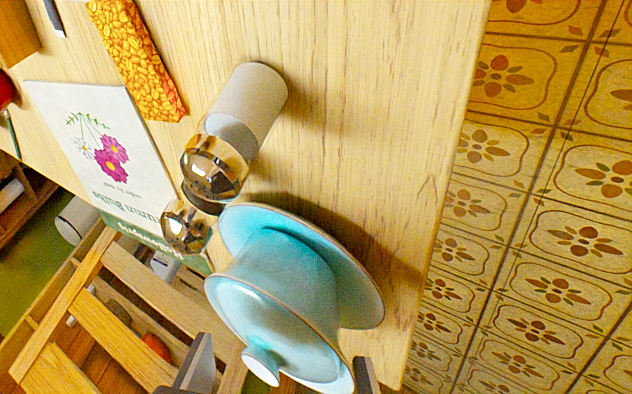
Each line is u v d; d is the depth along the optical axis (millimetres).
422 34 154
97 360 1761
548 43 702
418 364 1404
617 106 686
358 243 238
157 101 271
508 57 751
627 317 861
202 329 688
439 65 156
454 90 158
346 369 202
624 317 865
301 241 254
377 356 287
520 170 844
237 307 224
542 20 691
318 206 244
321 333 193
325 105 201
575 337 964
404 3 153
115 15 252
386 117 183
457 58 151
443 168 178
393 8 156
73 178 518
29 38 358
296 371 212
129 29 250
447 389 1374
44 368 679
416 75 164
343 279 246
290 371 217
